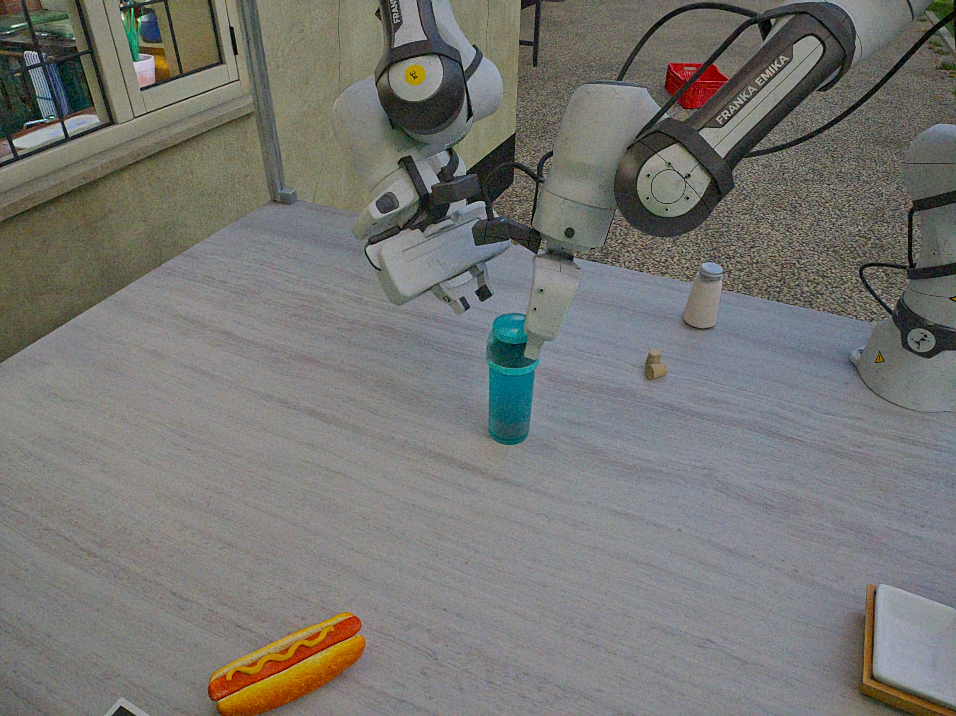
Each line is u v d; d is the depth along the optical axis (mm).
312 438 922
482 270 879
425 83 730
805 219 3550
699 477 868
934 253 881
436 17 1022
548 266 739
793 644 678
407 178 827
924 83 6010
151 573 743
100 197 1452
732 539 787
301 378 1029
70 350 1084
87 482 851
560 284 716
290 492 843
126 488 844
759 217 3561
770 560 763
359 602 718
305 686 614
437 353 1083
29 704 619
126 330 1131
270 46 1813
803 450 908
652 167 616
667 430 940
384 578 743
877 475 870
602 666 661
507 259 1339
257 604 714
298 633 640
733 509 824
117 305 1195
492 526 803
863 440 924
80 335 1118
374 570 751
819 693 636
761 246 3288
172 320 1156
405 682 647
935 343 920
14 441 910
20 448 899
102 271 1506
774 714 620
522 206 3640
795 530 797
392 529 798
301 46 1929
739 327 1150
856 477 867
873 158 4340
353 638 638
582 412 970
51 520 800
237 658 664
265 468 876
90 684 638
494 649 675
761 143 4531
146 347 1092
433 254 839
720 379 1033
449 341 1110
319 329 1136
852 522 807
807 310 1196
